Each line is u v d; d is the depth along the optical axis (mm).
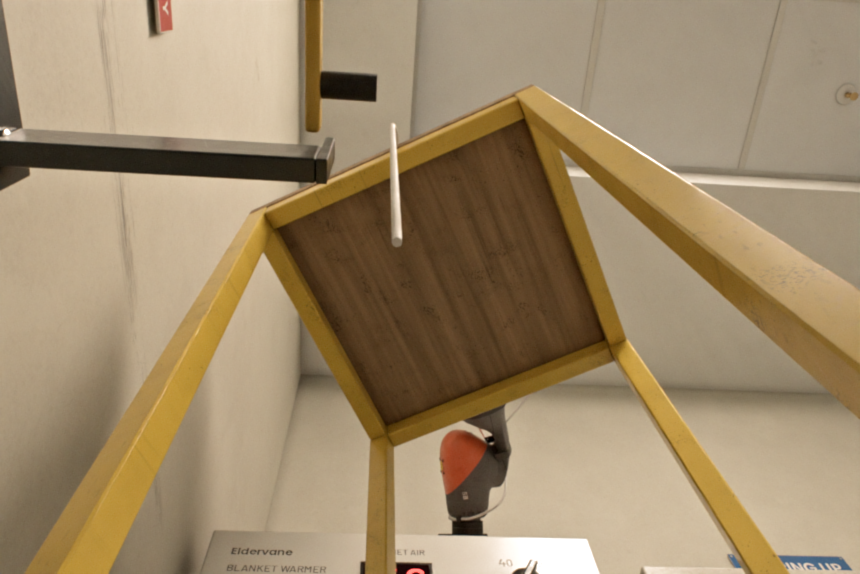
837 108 2362
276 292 1803
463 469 1595
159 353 830
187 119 906
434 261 844
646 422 2387
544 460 2151
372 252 837
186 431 969
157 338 819
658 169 406
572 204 796
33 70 502
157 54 775
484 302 869
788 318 244
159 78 785
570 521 1904
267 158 413
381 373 906
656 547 1832
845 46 2280
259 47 1404
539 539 1056
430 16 2199
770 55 2281
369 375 906
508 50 2249
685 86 2315
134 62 704
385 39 2079
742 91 2329
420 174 800
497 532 1847
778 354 2575
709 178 2370
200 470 1061
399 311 870
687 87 2317
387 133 2193
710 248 304
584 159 508
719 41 2261
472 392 919
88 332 619
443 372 908
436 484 2013
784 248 279
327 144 454
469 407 903
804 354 243
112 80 649
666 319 2498
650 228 393
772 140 2399
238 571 962
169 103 826
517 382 895
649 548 1827
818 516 1989
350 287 854
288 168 416
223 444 1222
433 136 760
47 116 526
